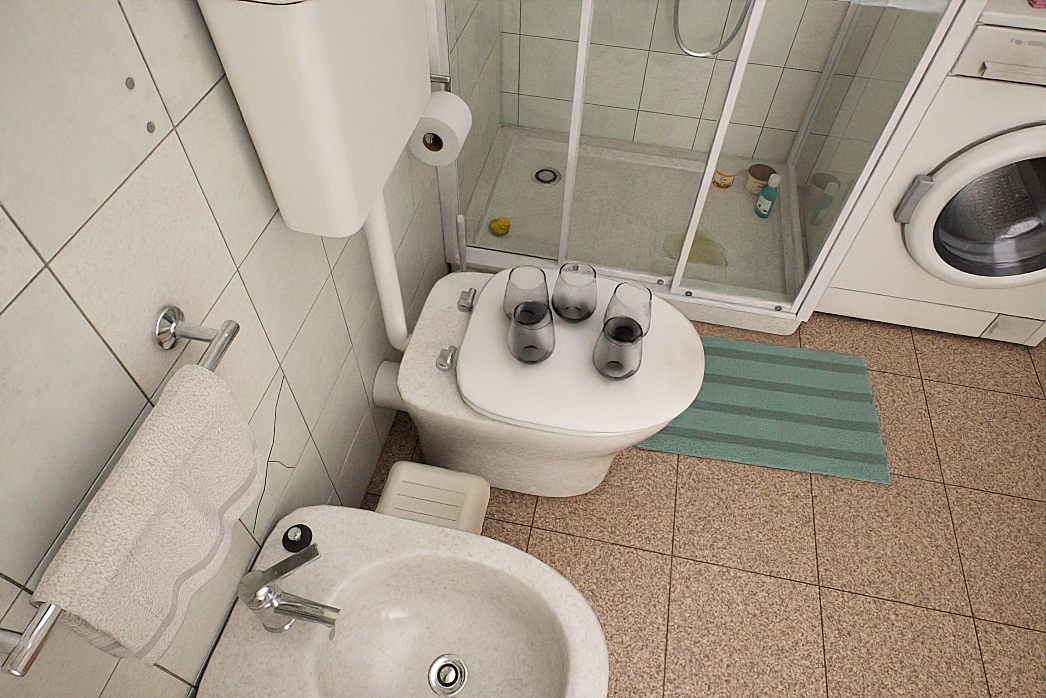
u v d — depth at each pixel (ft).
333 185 2.592
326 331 3.666
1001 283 5.245
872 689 4.161
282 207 2.737
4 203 1.606
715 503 4.926
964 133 4.538
